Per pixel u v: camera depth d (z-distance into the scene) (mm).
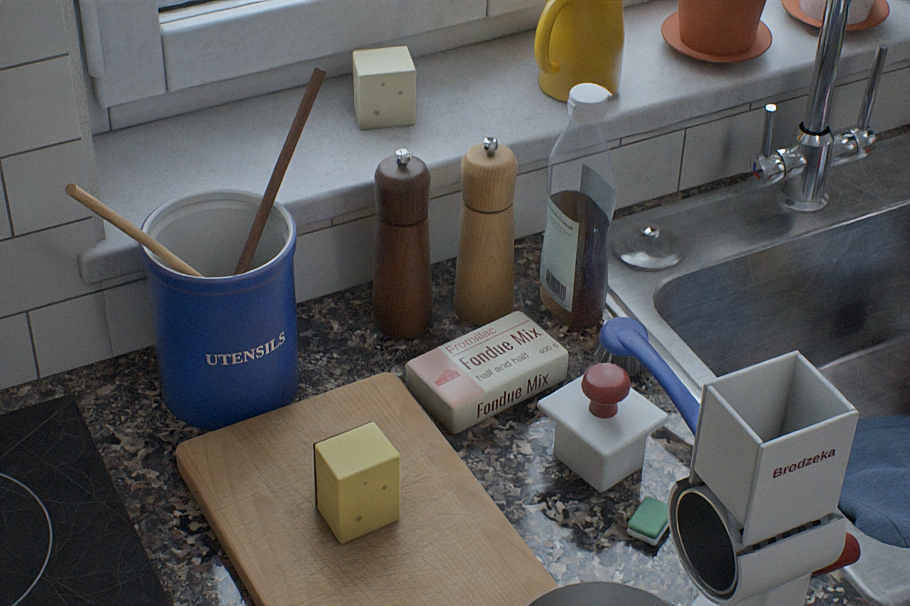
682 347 1438
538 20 1626
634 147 1562
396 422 1328
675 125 1571
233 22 1440
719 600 1081
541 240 1560
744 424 1004
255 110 1507
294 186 1413
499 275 1429
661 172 1599
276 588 1189
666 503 1293
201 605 1204
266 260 1363
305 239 1440
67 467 1304
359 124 1480
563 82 1510
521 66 1577
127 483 1300
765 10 1672
